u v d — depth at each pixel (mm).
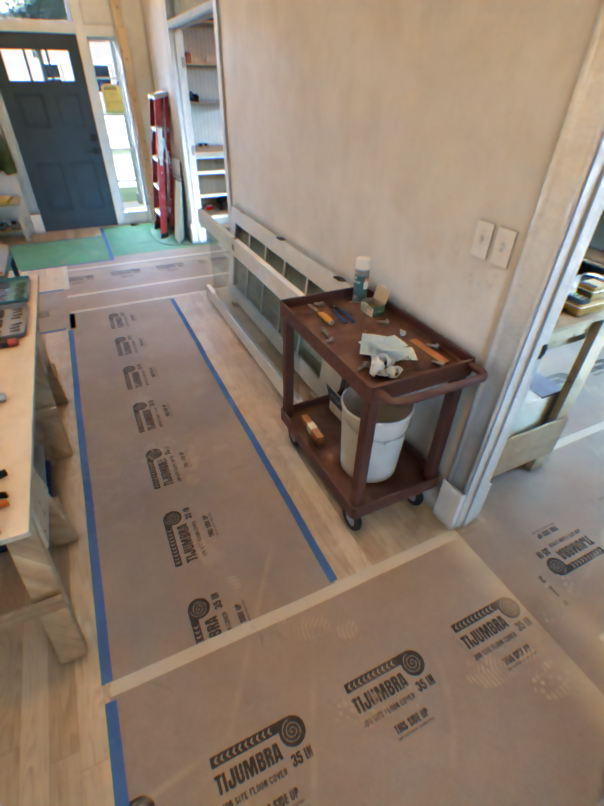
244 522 1965
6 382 1486
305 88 2163
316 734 1327
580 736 1328
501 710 1384
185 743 1304
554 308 1310
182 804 1191
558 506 2063
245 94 2844
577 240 1182
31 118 4910
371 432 1529
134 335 3379
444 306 1657
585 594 1705
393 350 1510
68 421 2524
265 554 1834
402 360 1597
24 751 1280
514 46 1160
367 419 1480
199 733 1325
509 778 1245
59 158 5224
